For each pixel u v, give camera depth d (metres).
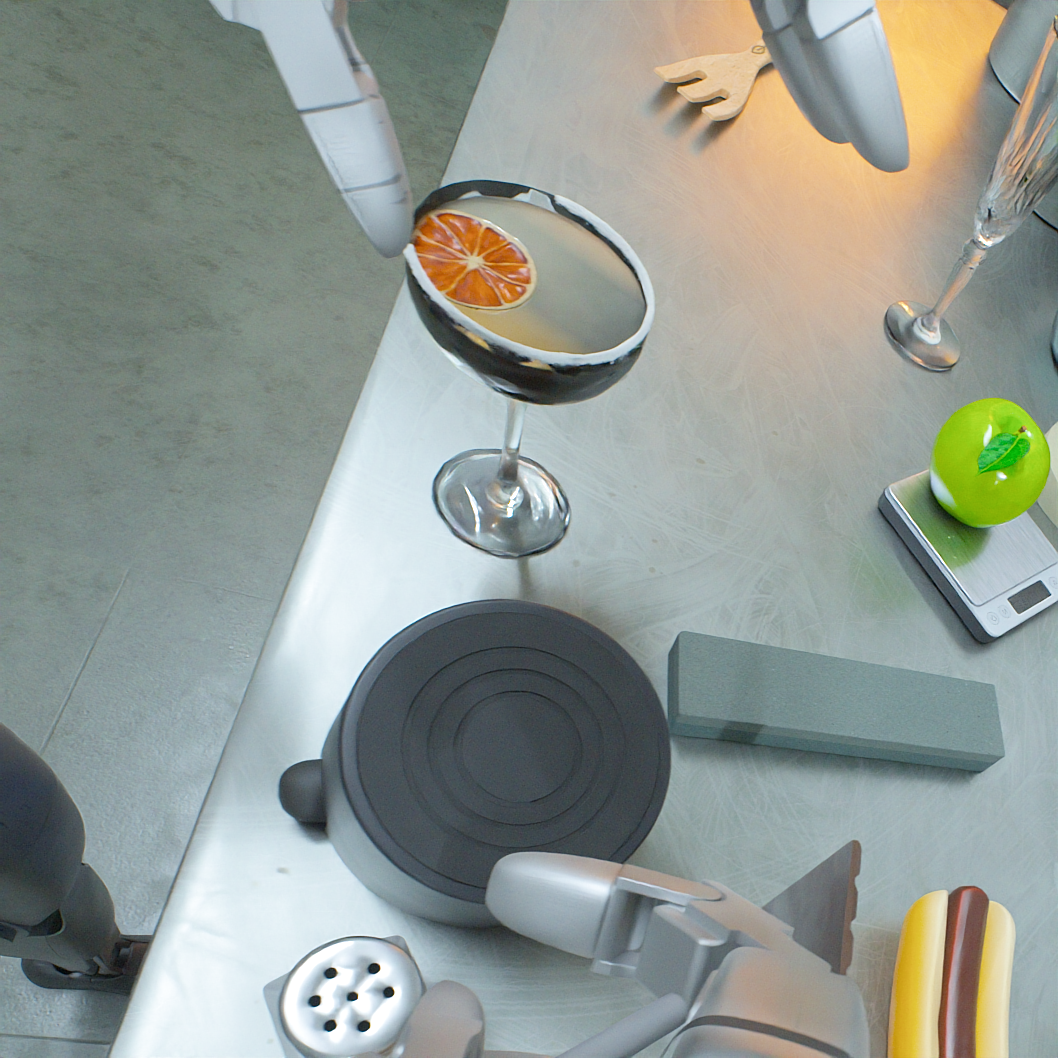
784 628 0.522
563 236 0.371
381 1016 0.275
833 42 0.190
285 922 0.355
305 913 0.359
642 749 0.330
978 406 0.555
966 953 0.441
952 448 0.552
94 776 1.057
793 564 0.544
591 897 0.221
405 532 0.441
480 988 0.377
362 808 0.285
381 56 1.698
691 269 0.605
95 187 1.341
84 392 1.220
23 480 1.145
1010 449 0.539
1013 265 0.792
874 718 0.494
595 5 0.670
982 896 0.451
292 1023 0.264
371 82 0.209
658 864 0.433
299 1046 0.263
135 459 1.216
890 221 0.733
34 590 1.103
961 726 0.521
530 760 0.310
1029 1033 0.490
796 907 0.387
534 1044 0.378
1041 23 0.862
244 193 1.451
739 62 0.710
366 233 0.215
